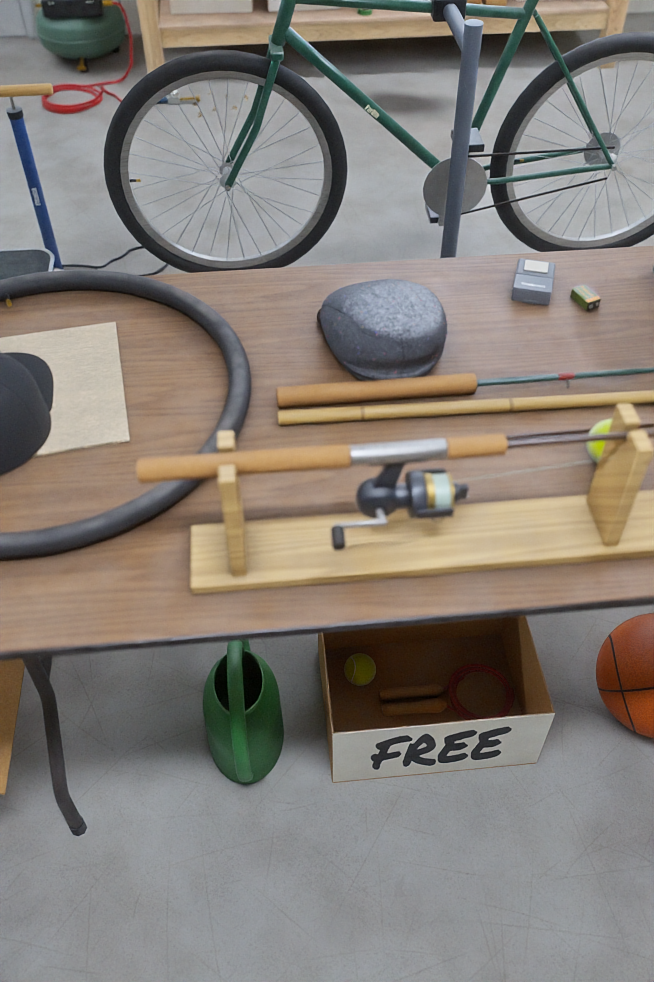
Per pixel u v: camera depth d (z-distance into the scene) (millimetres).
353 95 2251
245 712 1574
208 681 1659
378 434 1282
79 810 1661
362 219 3065
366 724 1773
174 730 1770
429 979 1466
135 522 1147
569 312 1478
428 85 3791
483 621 1873
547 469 1233
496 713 1789
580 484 1214
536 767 1715
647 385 1352
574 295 1494
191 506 1190
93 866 1592
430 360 1345
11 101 2403
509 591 1093
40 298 1510
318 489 1210
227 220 3064
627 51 2234
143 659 1881
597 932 1514
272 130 3516
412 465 1240
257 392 1345
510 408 1301
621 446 1040
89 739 1758
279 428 1291
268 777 1703
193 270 2573
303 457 992
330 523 1148
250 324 1459
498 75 2252
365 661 1798
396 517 1154
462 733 1594
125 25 3903
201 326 1456
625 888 1562
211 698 1617
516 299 1498
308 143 3441
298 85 2213
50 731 1493
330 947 1500
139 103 2205
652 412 1311
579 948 1497
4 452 1207
